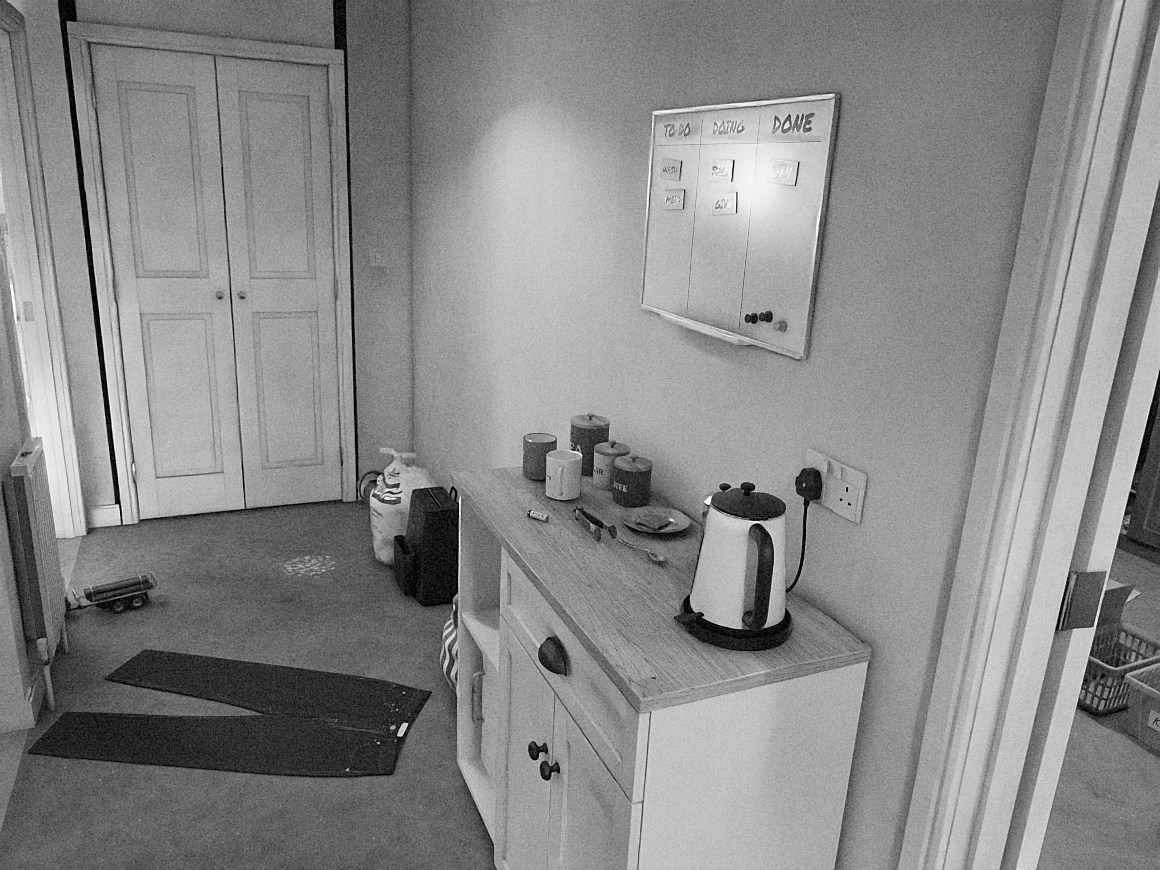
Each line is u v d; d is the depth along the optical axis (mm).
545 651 1495
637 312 2066
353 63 3820
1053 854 2193
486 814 2105
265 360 3934
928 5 1203
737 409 1708
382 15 3813
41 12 3322
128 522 3866
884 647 1376
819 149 1419
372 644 2995
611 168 2137
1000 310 1131
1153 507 3997
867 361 1364
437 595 3275
